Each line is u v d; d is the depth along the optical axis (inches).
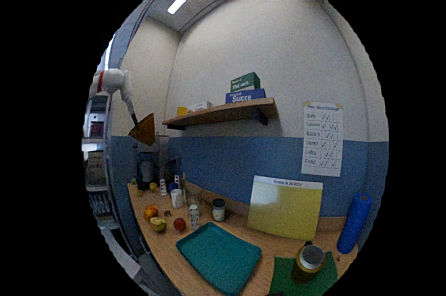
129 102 13.12
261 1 18.14
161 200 23.87
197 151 30.10
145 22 19.10
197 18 32.96
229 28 24.36
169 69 40.74
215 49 26.98
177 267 8.32
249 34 21.14
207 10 29.31
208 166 27.87
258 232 17.16
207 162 28.04
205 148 28.36
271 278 7.87
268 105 12.76
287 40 16.57
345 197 11.62
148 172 28.74
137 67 25.87
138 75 27.39
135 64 24.54
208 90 27.91
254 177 21.03
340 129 12.72
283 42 17.10
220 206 20.01
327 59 12.61
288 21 15.55
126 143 26.76
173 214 19.74
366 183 8.28
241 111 16.28
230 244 14.32
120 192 22.77
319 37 12.44
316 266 5.19
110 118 19.23
